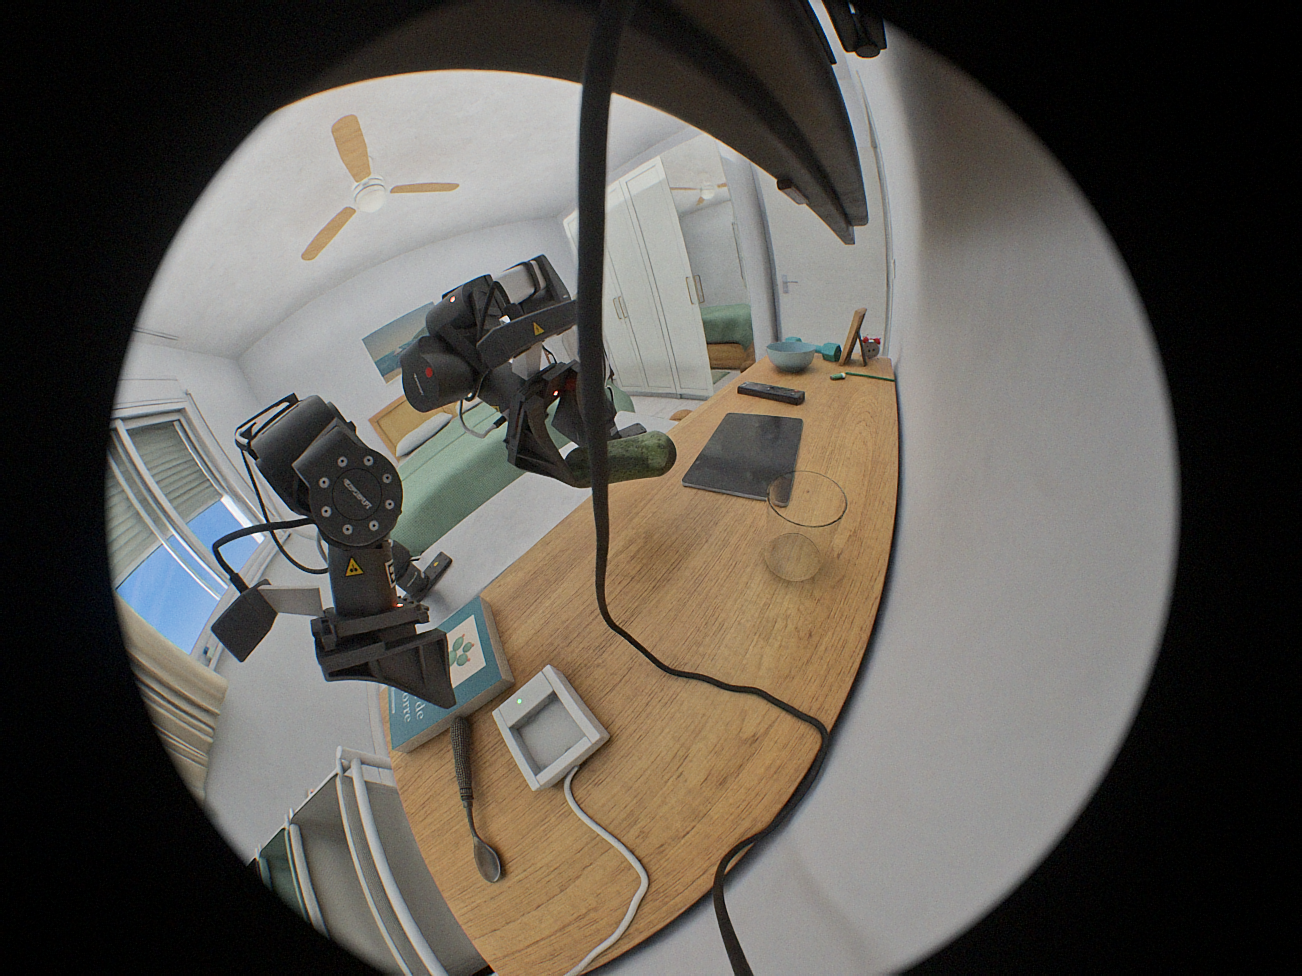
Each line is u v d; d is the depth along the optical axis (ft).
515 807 0.451
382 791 0.515
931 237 0.459
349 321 4.430
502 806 0.450
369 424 6.147
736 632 0.765
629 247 5.702
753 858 0.296
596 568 0.443
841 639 0.630
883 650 0.536
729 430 1.602
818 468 1.185
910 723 0.238
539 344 0.753
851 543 0.847
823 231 3.503
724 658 0.715
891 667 0.433
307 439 0.329
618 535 1.225
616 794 0.476
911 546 0.654
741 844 0.300
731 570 0.937
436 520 3.559
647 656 0.721
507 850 0.334
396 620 0.460
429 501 3.414
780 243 4.314
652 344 7.845
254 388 2.578
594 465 0.261
